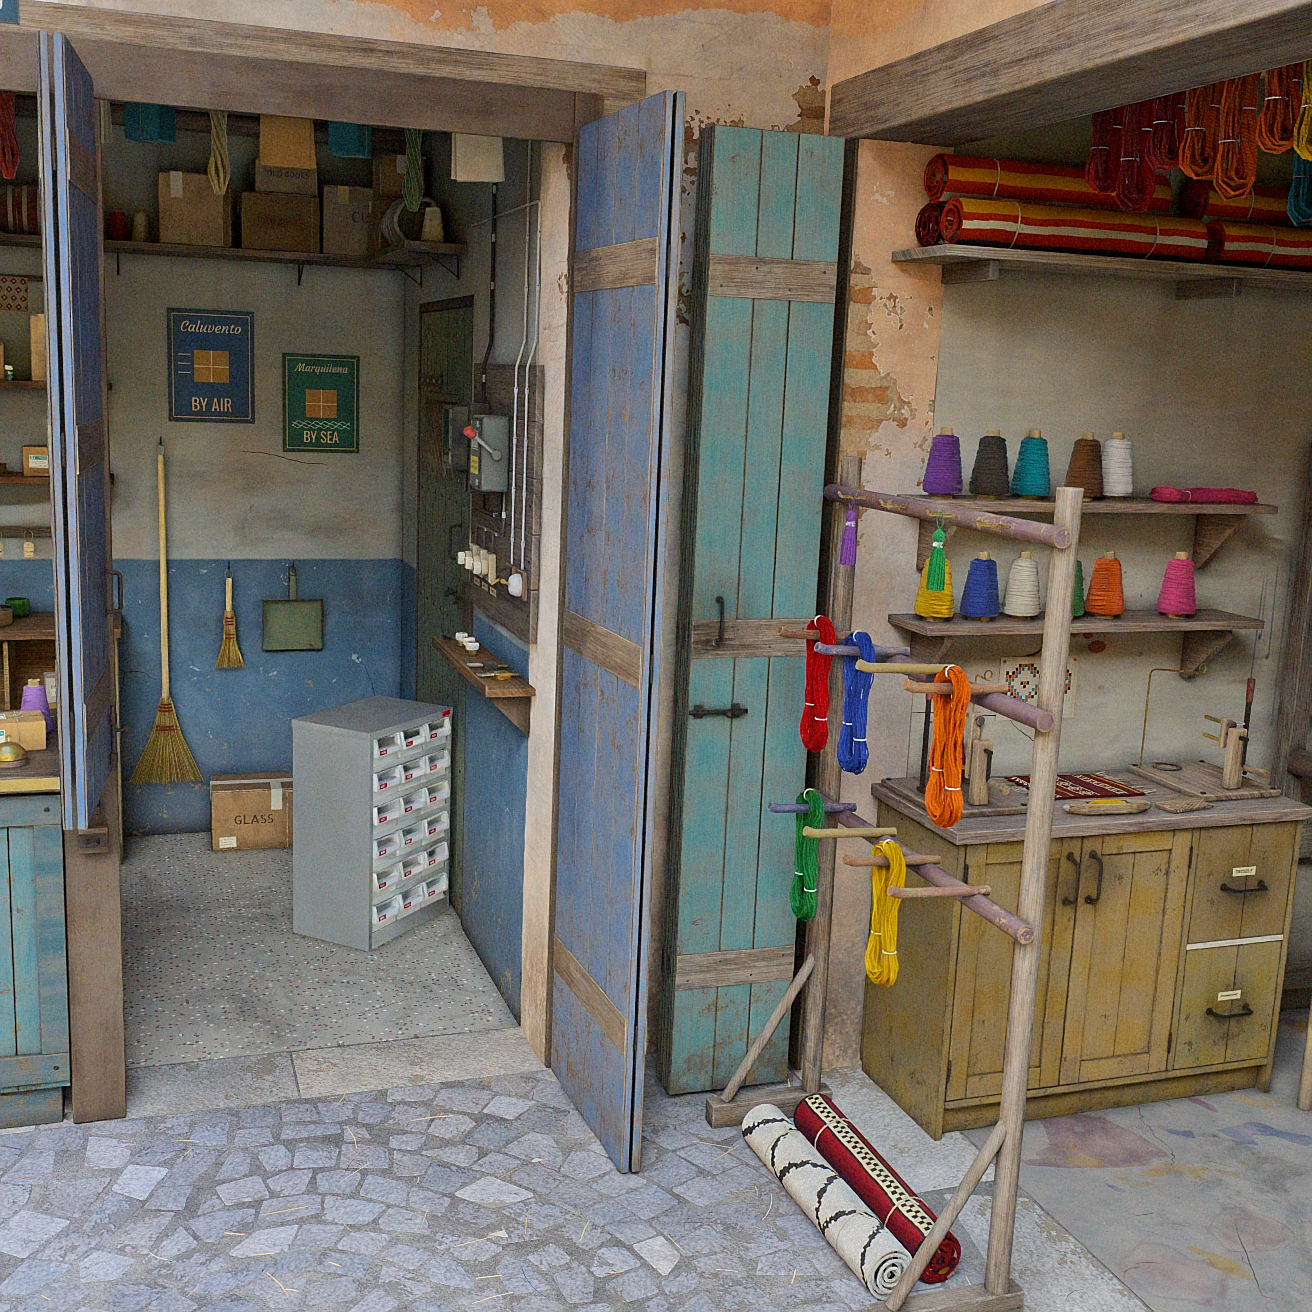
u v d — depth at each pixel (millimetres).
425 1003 4234
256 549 5542
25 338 5153
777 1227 3193
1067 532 2592
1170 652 4049
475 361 4440
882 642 3756
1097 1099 3759
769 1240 3141
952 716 2749
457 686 4813
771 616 3587
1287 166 3880
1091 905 3600
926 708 3598
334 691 5738
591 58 3440
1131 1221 3268
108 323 5231
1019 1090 2804
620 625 3246
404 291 5540
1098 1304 2967
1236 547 4056
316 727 4551
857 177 3511
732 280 3374
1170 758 4117
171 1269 2955
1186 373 3897
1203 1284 3047
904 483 3688
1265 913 3787
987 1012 3566
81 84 2862
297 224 5116
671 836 3669
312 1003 4203
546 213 3664
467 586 4560
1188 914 3704
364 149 3629
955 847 3456
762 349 3430
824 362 3485
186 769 5559
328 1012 4149
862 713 3124
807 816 3404
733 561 3506
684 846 3606
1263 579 4106
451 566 4864
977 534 3782
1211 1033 3803
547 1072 3849
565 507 3599
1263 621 3882
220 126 3526
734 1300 2932
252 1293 2893
